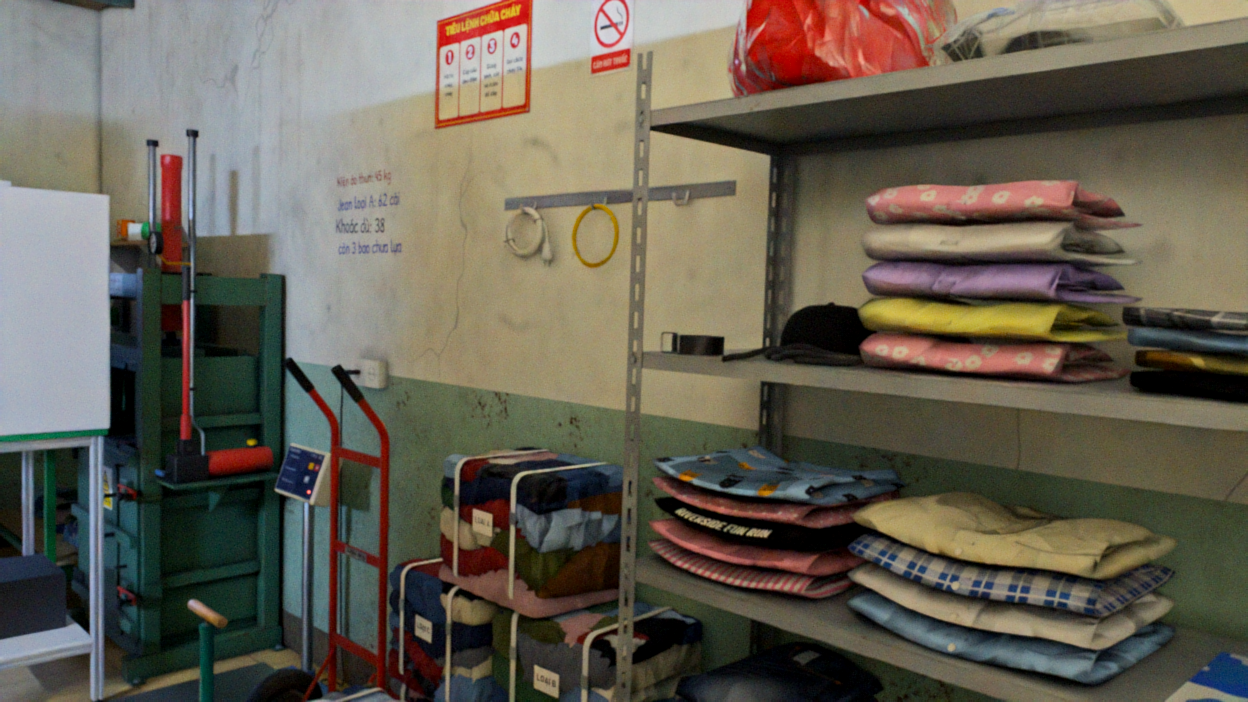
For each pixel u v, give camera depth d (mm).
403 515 3074
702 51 2151
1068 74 1308
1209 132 1451
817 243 1948
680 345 1673
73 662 3466
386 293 3116
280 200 3634
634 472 1709
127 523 3373
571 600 2113
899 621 1391
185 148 4279
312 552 3179
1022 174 1652
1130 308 1148
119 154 4895
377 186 3140
